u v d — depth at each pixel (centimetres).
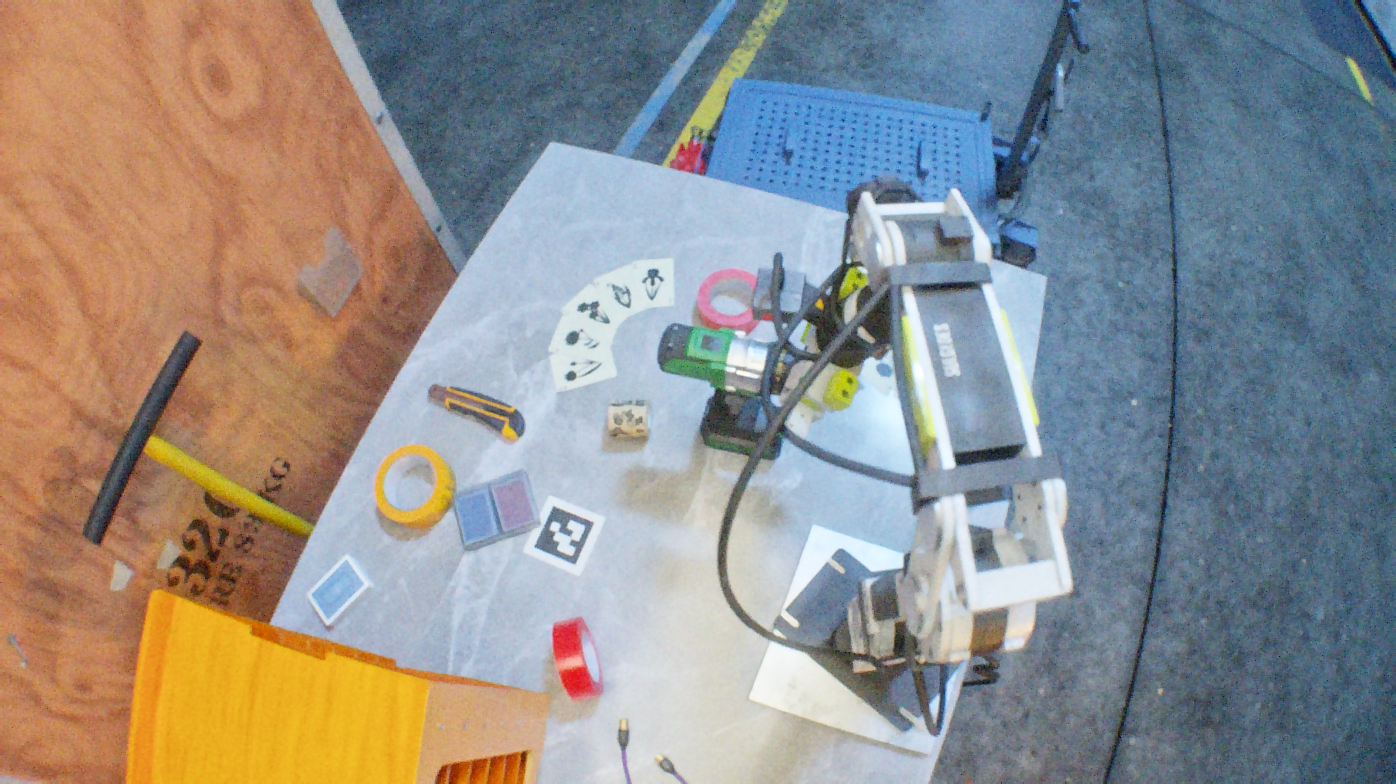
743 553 83.0
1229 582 139.9
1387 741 105.4
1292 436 157.0
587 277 103.6
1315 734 114.6
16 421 45.8
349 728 45.3
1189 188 202.7
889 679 66.7
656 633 78.7
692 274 102.9
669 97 227.1
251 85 68.7
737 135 191.7
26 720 43.5
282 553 97.8
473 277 104.8
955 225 43.9
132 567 65.8
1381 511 141.4
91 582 58.4
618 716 74.0
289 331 89.8
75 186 48.2
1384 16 260.2
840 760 70.4
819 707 72.3
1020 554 40.1
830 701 72.6
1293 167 209.7
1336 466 150.7
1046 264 188.2
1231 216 196.6
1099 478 156.8
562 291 102.6
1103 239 192.2
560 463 89.6
